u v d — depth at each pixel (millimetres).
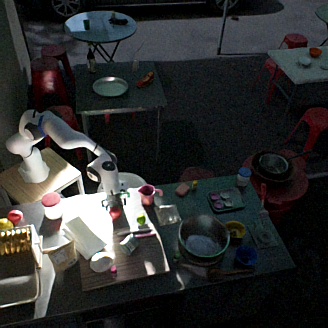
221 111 4111
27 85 4217
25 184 2319
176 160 3498
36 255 1722
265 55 5131
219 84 4521
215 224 1913
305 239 2911
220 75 4678
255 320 2423
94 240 1824
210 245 1897
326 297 2565
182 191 2123
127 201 2084
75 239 1813
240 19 5997
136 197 2109
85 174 3307
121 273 1739
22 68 4038
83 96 2918
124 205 1947
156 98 2948
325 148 3734
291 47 4520
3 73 3067
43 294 1666
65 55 4024
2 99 2923
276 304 2510
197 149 3627
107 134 3726
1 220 1866
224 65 4870
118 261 1784
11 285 1687
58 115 1891
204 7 6293
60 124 1778
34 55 4815
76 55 4870
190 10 6167
